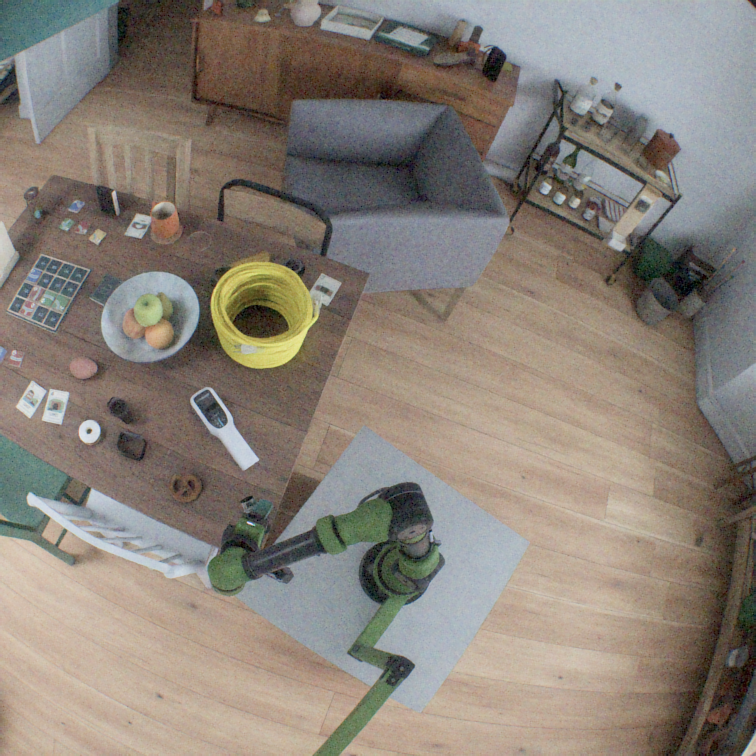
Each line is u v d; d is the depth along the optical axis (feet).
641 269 9.086
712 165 7.099
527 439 7.361
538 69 7.156
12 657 4.627
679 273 8.997
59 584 5.305
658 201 8.479
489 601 4.139
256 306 4.629
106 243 4.613
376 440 4.553
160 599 5.570
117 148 8.248
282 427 4.232
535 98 7.718
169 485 3.820
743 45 4.291
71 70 7.691
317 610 3.877
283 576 2.921
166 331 4.101
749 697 5.198
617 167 6.762
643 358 8.469
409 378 7.395
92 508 4.481
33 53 5.995
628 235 8.360
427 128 6.544
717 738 4.633
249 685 5.346
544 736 5.549
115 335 4.106
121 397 4.055
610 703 5.853
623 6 5.238
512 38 6.782
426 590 4.096
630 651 6.253
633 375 8.258
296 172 6.682
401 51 6.640
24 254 4.390
